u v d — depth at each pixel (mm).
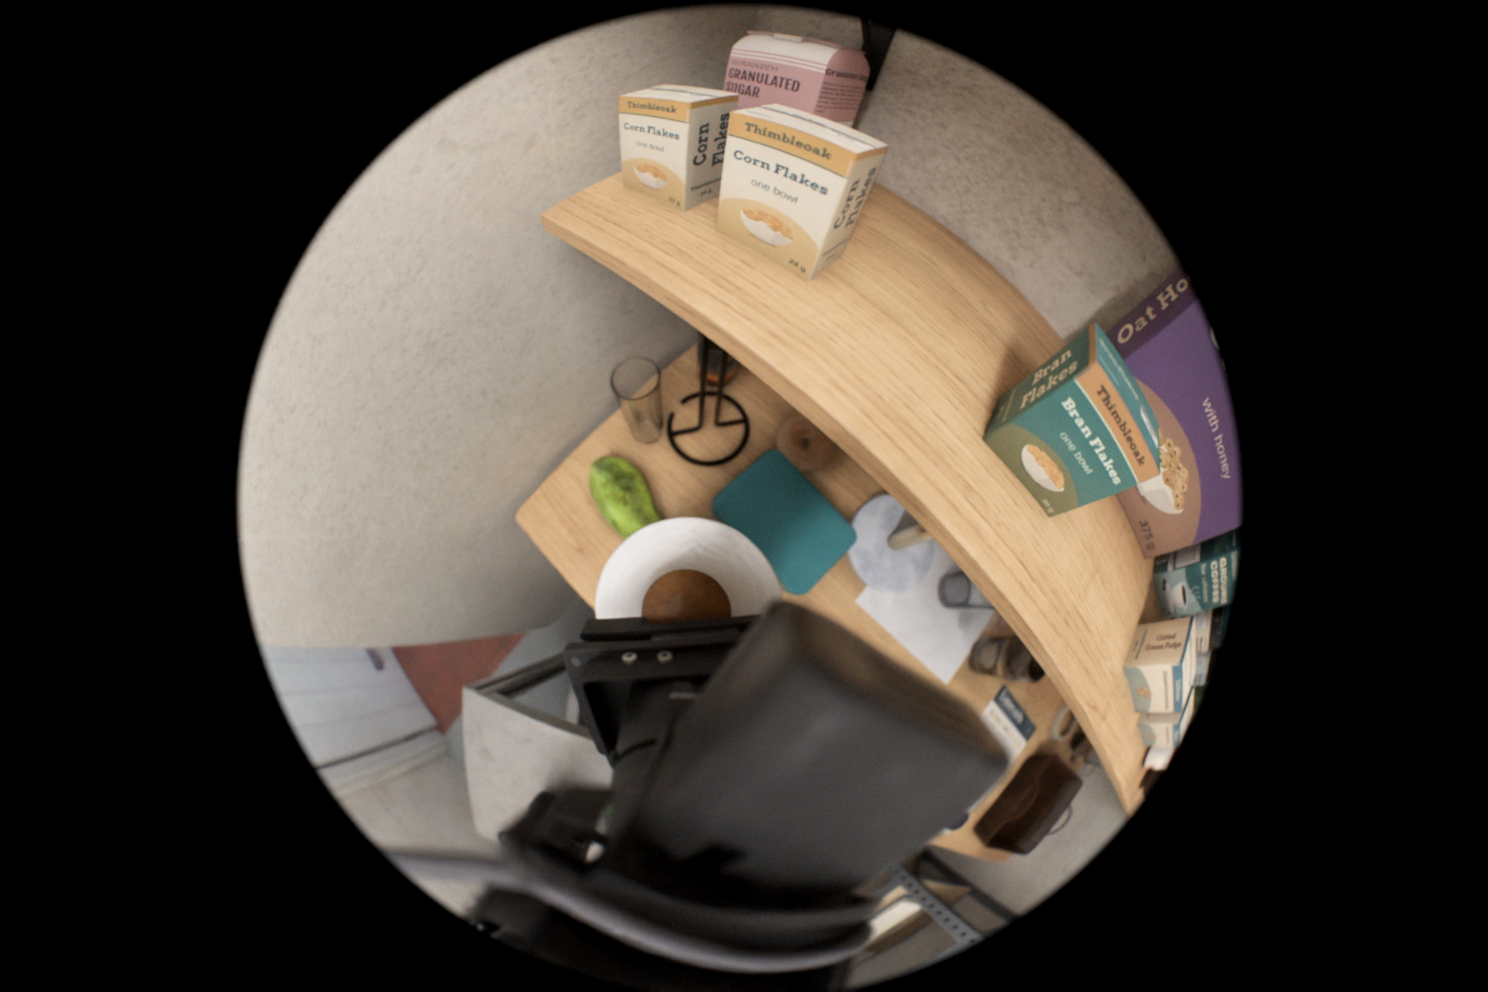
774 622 82
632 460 593
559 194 226
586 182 235
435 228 151
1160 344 92
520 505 597
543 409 477
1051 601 178
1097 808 317
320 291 81
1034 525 187
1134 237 83
